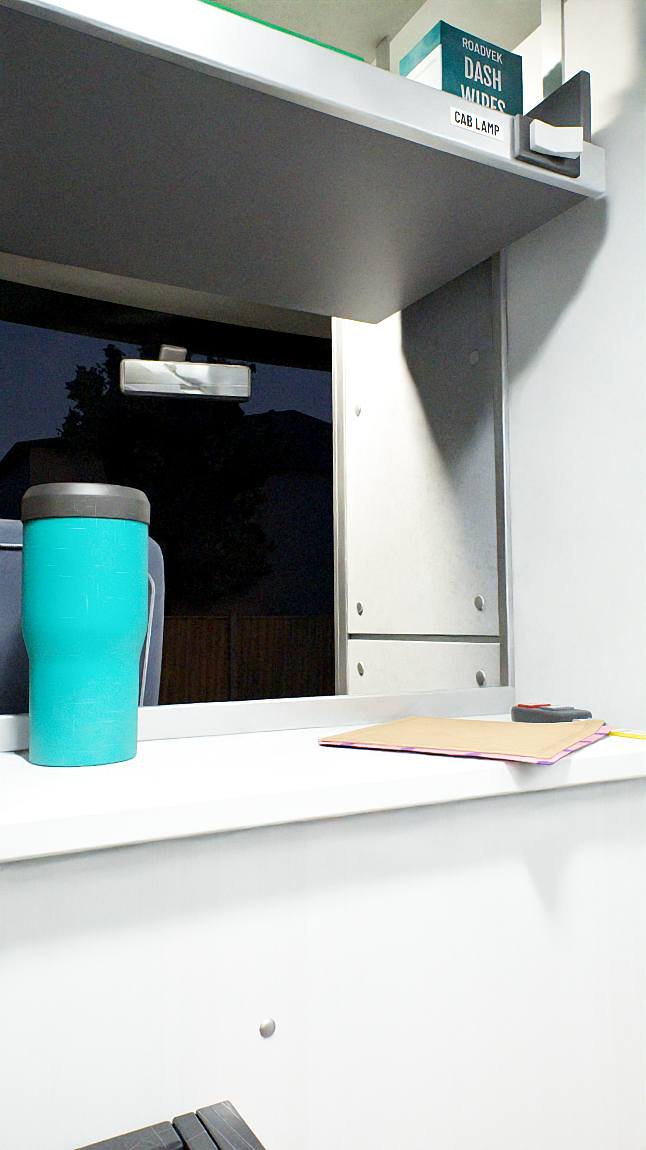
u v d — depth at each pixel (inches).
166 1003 16.95
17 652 24.60
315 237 30.76
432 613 36.88
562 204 28.59
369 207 28.61
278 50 22.00
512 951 21.14
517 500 32.61
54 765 20.28
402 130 23.96
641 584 27.31
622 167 28.54
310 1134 18.25
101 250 31.75
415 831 20.01
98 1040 16.29
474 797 19.96
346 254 32.19
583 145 27.14
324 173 26.46
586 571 29.40
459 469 35.45
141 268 33.34
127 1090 16.49
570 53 30.87
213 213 28.95
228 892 17.70
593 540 29.15
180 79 21.95
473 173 26.56
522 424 32.48
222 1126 15.73
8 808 15.81
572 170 26.51
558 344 30.90
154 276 34.10
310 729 26.99
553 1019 21.61
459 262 33.00
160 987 16.91
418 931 19.87
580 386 29.89
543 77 29.89
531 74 32.65
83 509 20.39
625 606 27.86
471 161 25.88
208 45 21.06
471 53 28.64
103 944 16.44
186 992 17.15
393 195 27.83
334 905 18.86
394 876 19.65
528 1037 21.19
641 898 23.36
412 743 22.49
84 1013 16.20
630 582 27.70
